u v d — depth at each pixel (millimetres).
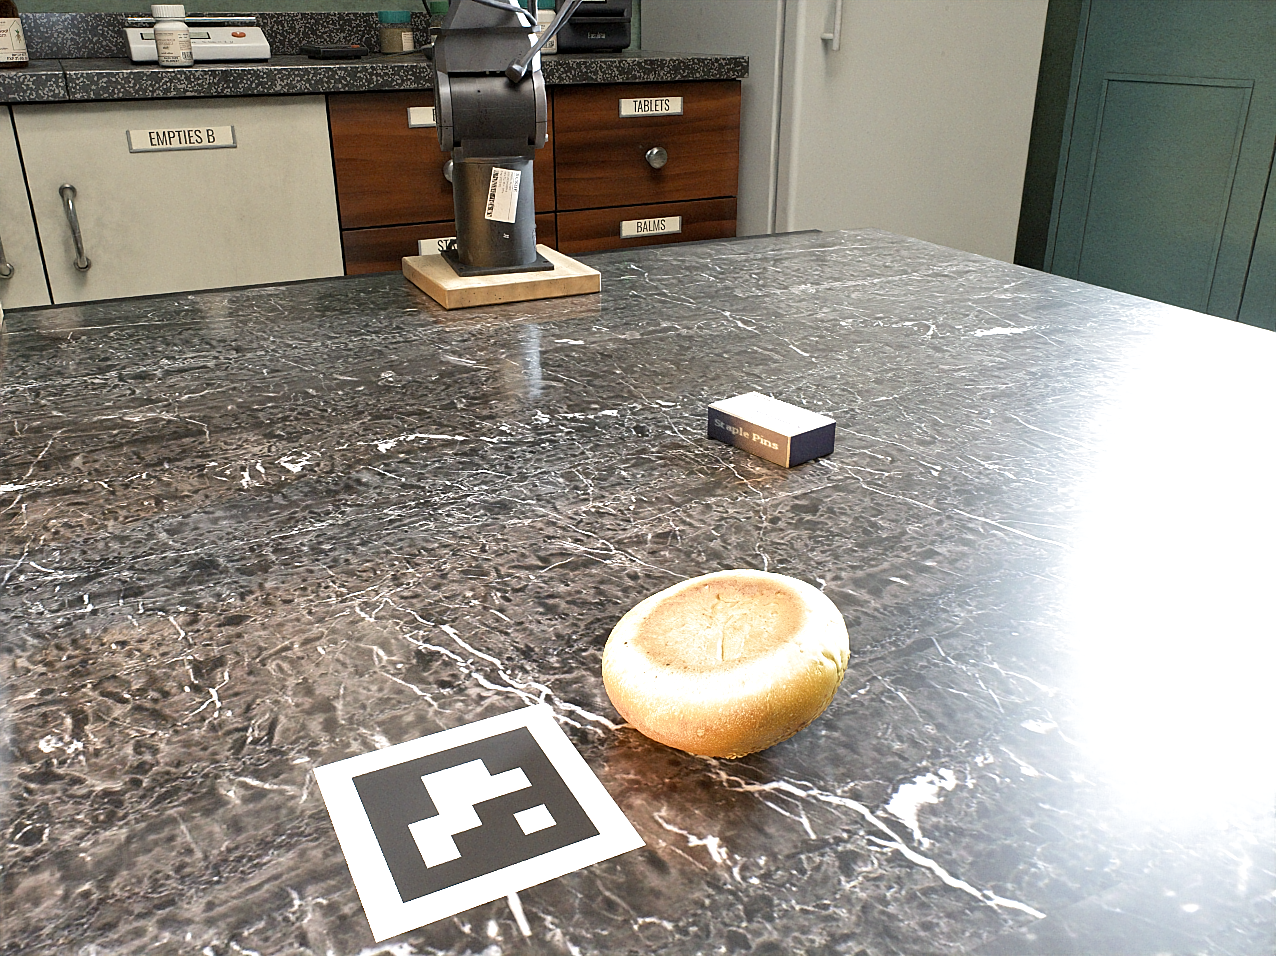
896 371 687
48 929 269
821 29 1747
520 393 649
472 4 816
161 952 263
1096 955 261
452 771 325
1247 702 356
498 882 283
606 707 355
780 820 305
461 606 416
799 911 274
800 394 646
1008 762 328
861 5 1765
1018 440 575
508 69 821
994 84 1944
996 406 625
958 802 312
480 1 800
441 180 1665
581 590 427
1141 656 382
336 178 1595
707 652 323
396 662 380
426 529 478
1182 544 462
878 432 587
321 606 416
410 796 314
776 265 977
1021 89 1976
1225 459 550
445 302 830
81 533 475
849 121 1832
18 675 373
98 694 363
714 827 302
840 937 266
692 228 1893
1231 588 427
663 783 320
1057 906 275
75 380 675
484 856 292
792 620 328
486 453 561
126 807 311
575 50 2101
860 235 1108
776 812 308
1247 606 414
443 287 830
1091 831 300
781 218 1869
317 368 697
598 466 544
